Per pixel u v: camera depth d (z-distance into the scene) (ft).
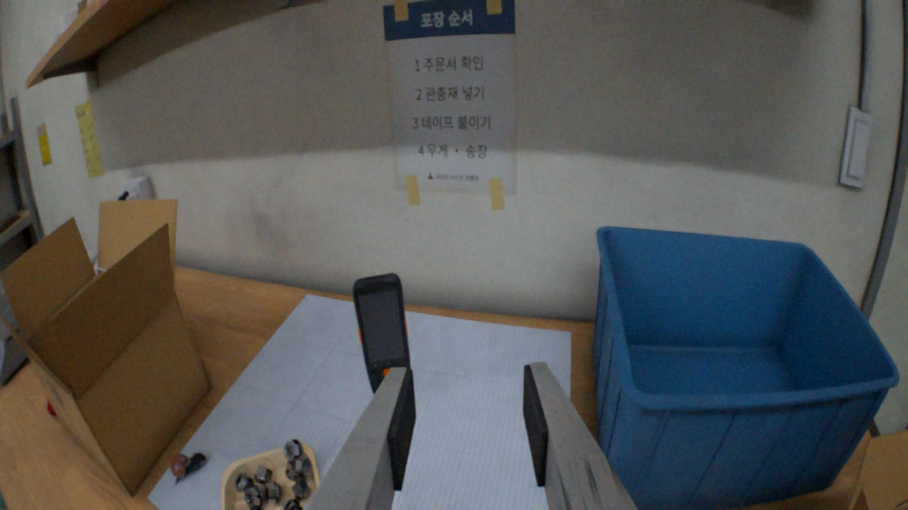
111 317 1.122
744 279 1.602
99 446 1.034
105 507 1.073
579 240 2.034
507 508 1.276
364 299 1.563
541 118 1.853
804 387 1.307
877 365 0.786
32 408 1.376
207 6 2.042
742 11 1.359
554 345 1.986
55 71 2.026
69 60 2.028
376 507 0.237
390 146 2.111
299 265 2.607
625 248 1.735
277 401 1.740
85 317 0.969
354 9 1.866
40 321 1.297
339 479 0.234
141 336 1.341
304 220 2.451
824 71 1.277
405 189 2.183
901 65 0.974
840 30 1.149
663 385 1.642
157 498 1.197
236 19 2.034
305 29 1.967
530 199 2.023
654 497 1.099
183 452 1.426
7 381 1.473
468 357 1.966
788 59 1.347
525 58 1.764
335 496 0.218
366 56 1.951
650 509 1.132
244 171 2.440
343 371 1.917
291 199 2.417
